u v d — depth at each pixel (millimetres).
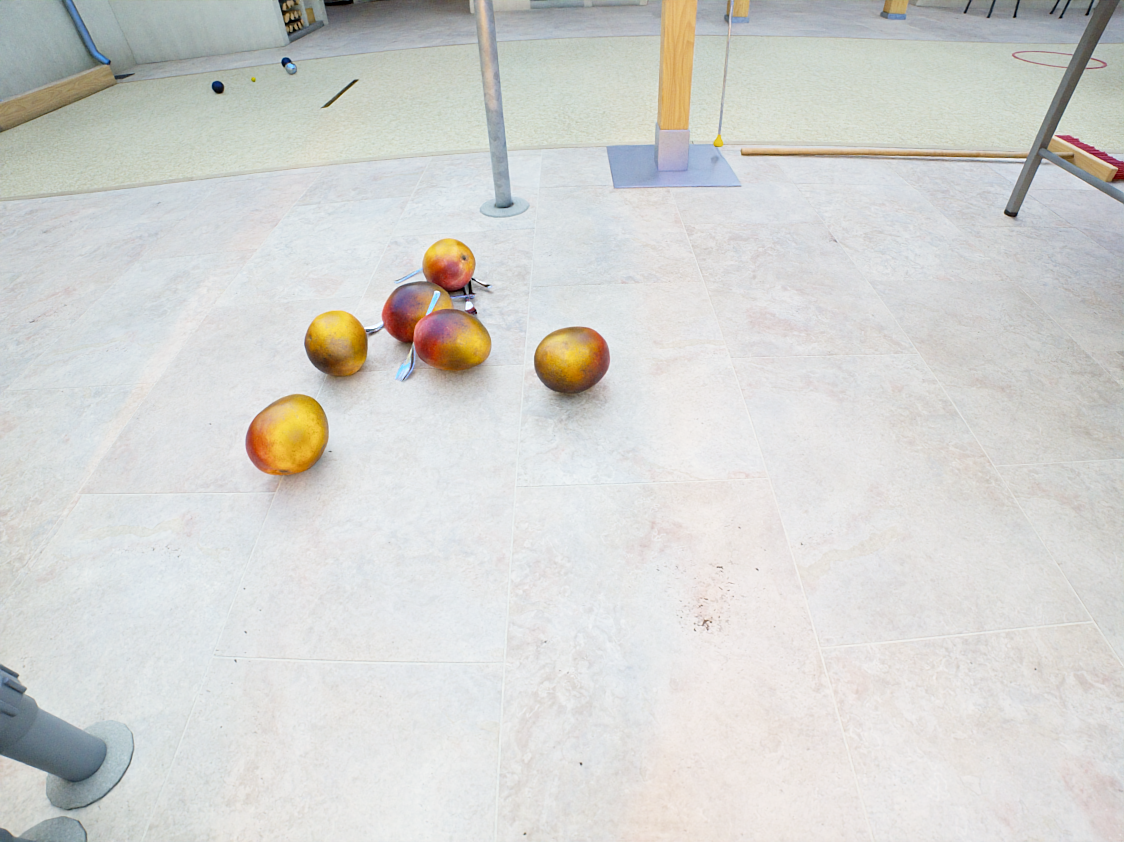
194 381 1185
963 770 610
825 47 3510
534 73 3029
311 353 1108
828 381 1112
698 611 781
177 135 2636
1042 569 791
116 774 625
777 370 1140
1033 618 737
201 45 4336
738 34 3830
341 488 959
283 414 918
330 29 4911
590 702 698
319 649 753
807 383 1109
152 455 1028
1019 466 936
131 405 1137
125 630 770
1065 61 3319
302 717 686
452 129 2336
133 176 2227
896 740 641
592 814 604
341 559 858
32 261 1689
